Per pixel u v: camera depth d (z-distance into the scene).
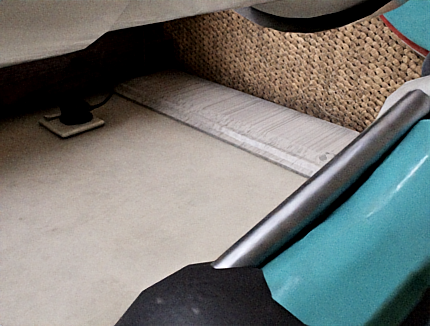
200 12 0.149
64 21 0.094
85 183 0.656
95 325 0.435
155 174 0.686
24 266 0.502
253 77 0.918
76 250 0.529
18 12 0.082
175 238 0.556
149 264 0.514
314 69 0.817
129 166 0.704
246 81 0.934
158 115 0.878
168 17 0.138
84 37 0.107
